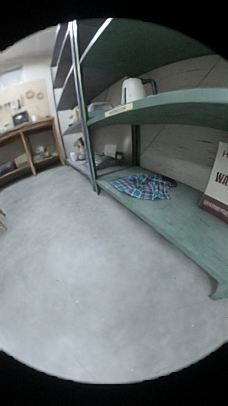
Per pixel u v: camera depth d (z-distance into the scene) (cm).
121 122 51.1
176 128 46.7
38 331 13.7
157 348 9.8
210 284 20.6
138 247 41.0
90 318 20.1
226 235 23.2
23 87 92.0
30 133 151.2
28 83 92.1
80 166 106.7
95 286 29.4
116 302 24.3
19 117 99.8
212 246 22.3
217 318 10.1
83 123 53.7
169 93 12.9
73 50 21.8
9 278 27.7
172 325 14.6
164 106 16.9
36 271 33.0
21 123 107.2
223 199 26.5
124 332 15.9
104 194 78.8
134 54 20.7
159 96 15.0
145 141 71.7
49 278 31.2
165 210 39.5
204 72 14.9
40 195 90.1
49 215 64.0
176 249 36.7
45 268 34.6
